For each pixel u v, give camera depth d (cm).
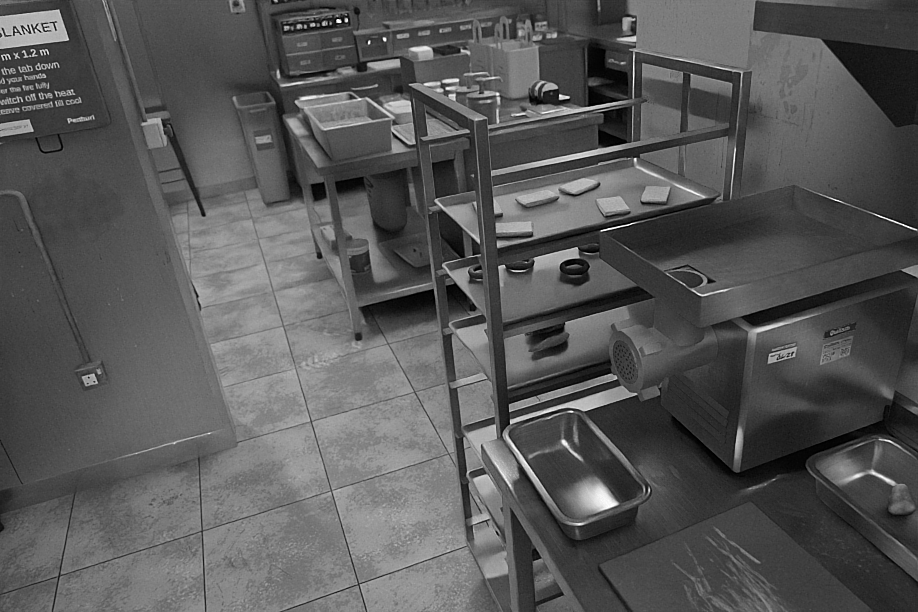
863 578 98.3
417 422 286.3
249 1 530.1
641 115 179.9
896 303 111.1
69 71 203.8
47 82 203.0
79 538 245.0
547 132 334.7
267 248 467.6
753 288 95.4
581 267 157.2
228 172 575.9
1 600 223.7
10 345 236.6
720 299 94.1
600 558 105.4
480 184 121.4
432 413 290.7
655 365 106.7
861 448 113.4
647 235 118.5
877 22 84.2
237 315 385.0
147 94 532.0
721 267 109.8
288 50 507.5
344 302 387.5
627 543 107.5
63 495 265.2
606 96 613.4
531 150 336.0
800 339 106.6
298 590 216.8
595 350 159.6
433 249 164.6
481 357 161.2
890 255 102.4
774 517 109.4
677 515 111.5
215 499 256.4
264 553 231.4
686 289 95.5
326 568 223.5
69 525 251.2
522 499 117.7
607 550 106.6
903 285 110.4
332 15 509.6
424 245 386.3
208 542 237.9
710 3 146.4
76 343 244.0
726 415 112.9
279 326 369.5
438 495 248.0
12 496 258.3
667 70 165.4
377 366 326.5
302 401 306.7
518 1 601.1
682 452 124.4
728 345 108.4
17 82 200.5
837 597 94.7
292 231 491.5
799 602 94.5
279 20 499.2
